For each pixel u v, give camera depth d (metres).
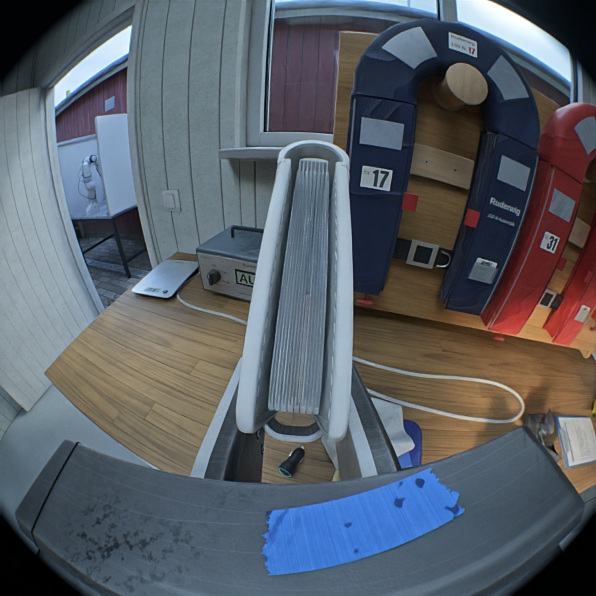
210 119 0.578
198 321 0.587
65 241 1.157
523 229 0.324
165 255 0.947
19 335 0.838
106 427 0.319
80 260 1.333
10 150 0.470
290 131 0.624
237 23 0.363
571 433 0.258
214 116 0.570
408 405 0.416
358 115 0.295
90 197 1.936
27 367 0.896
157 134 0.629
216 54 0.437
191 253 0.904
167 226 0.854
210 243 0.622
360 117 0.296
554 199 0.239
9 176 0.543
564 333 0.364
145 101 0.551
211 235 0.831
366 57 0.231
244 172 0.667
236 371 0.078
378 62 0.231
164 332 0.544
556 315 0.386
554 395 0.369
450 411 0.395
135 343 0.503
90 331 0.512
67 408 1.019
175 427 0.355
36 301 0.970
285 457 0.335
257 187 0.689
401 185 0.343
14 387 0.760
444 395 0.428
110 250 2.980
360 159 0.337
